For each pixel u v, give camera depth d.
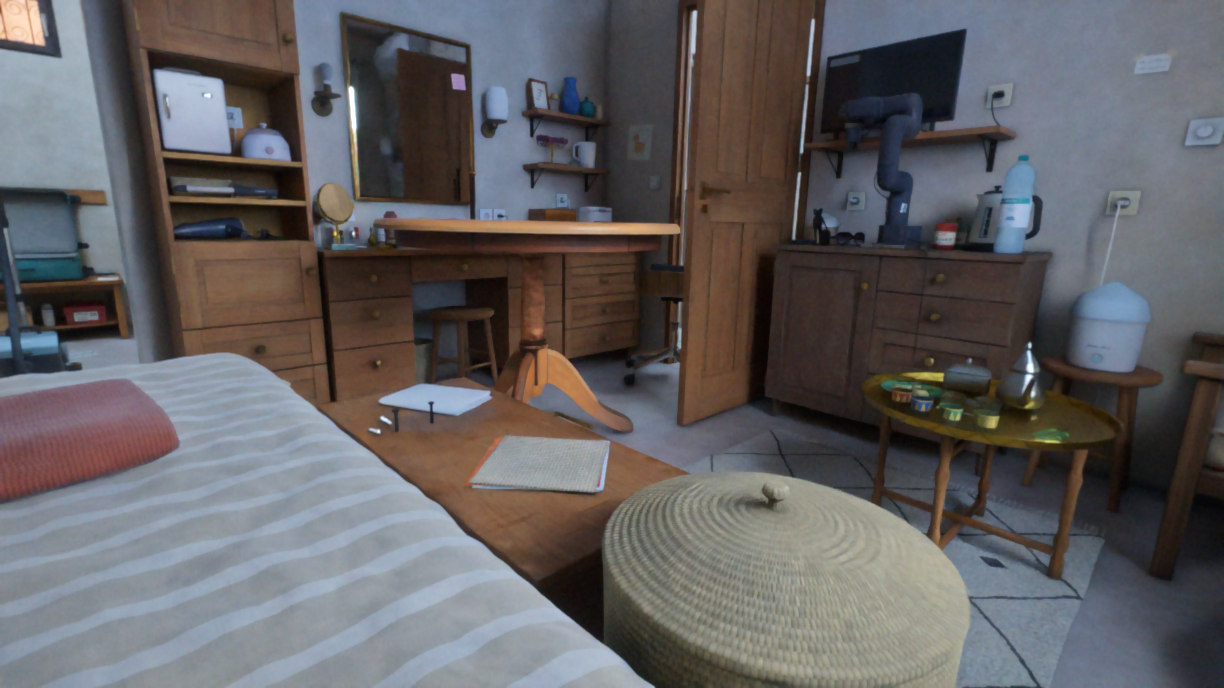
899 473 2.095
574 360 3.717
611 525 0.701
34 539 0.663
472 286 3.217
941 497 1.441
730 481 0.746
